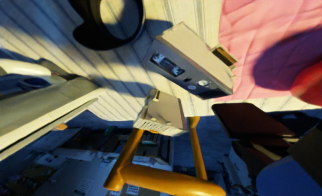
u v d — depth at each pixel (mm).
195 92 94
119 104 229
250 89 140
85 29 96
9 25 130
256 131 52
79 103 139
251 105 71
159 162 1403
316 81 89
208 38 104
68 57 153
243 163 1580
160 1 89
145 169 383
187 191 326
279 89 133
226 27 94
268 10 82
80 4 88
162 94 163
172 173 372
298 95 107
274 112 1146
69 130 2694
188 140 2209
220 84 74
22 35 138
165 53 64
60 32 126
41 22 120
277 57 105
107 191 1414
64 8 106
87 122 2434
